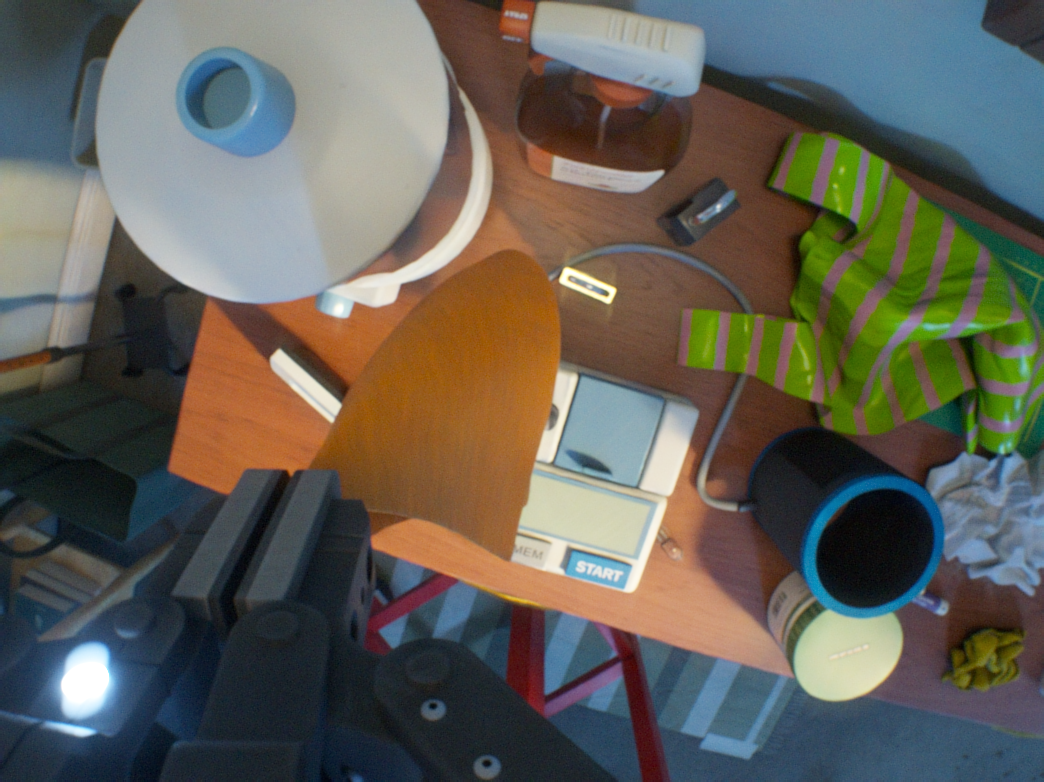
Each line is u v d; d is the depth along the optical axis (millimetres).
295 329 563
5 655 68
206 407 576
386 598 1475
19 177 1069
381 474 140
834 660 523
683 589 597
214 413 577
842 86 466
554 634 1536
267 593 85
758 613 600
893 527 499
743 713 1568
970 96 388
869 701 1567
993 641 569
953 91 393
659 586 597
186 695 77
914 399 529
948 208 533
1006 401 475
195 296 1422
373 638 1323
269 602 84
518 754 63
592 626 1531
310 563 98
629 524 531
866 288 475
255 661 73
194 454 584
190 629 83
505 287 230
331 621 87
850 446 502
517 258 266
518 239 547
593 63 276
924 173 577
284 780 54
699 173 534
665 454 522
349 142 280
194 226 289
